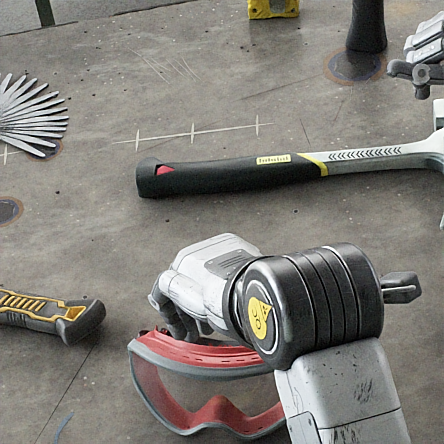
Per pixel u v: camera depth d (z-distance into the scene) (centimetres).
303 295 77.3
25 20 327.3
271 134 134.9
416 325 113.6
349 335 78.9
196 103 140.2
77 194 131.7
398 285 86.8
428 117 133.9
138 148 135.8
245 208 127.2
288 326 76.9
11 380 114.6
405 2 149.2
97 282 122.2
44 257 125.5
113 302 120.0
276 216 125.8
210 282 90.6
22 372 115.1
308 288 77.8
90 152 136.3
